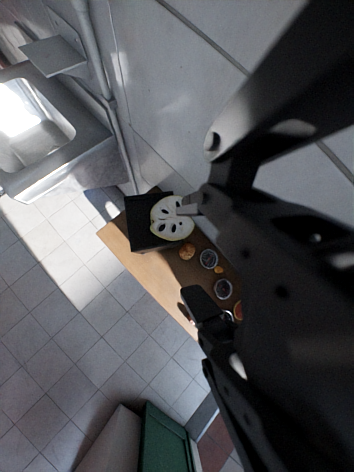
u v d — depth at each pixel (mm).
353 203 113
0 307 918
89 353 962
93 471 646
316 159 113
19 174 325
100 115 359
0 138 436
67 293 1016
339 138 94
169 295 389
